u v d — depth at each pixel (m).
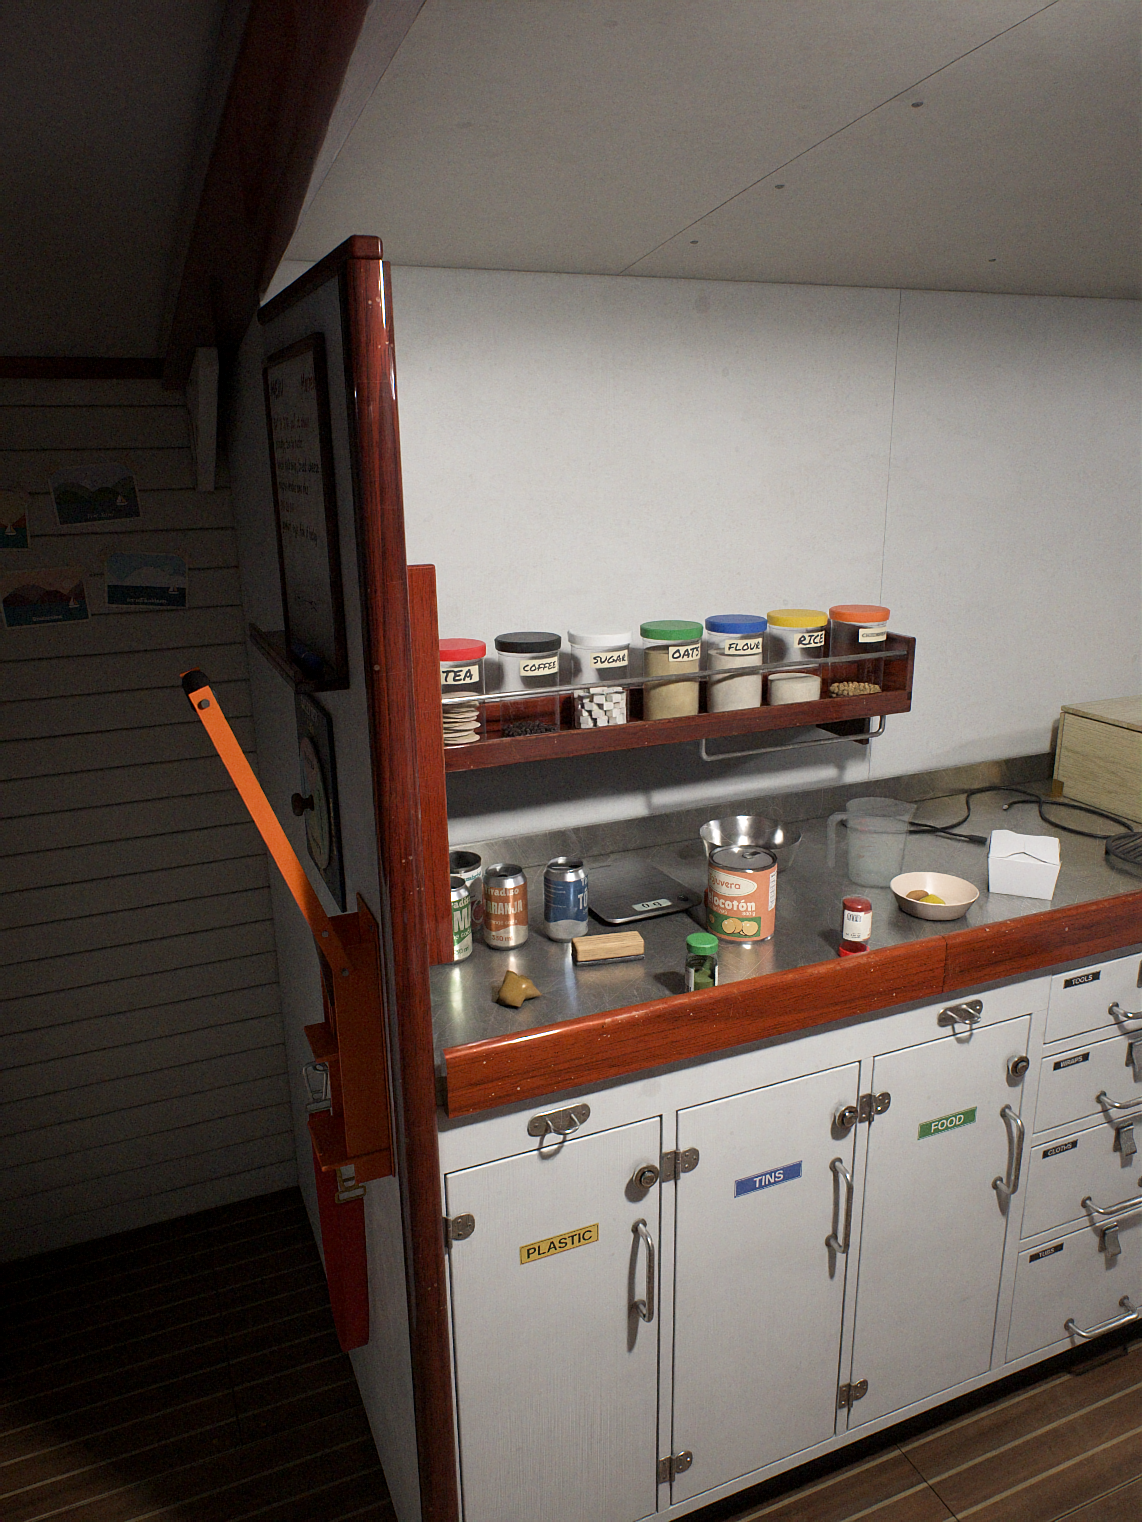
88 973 2.202
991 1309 1.793
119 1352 2.060
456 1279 1.350
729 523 1.890
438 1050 1.326
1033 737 2.305
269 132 0.965
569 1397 1.474
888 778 2.160
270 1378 1.997
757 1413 1.632
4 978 2.141
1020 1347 1.851
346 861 1.425
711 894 1.606
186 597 2.092
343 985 1.285
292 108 0.918
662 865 1.893
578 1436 1.499
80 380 1.933
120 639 2.067
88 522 1.994
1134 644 2.352
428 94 1.035
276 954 2.349
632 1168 1.416
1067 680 2.301
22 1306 2.174
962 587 2.128
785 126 1.166
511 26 0.911
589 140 1.172
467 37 0.927
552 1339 1.436
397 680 1.104
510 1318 1.400
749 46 0.973
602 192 1.338
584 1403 1.488
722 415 1.833
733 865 1.584
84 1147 2.291
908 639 1.799
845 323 1.880
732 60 0.999
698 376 1.798
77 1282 2.235
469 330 1.635
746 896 1.570
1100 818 2.089
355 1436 1.877
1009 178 1.380
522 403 1.695
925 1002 1.550
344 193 1.284
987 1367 1.829
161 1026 2.290
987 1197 1.715
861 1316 1.669
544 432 1.720
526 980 1.445
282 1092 2.437
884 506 2.008
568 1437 1.492
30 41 0.891
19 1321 2.137
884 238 1.609
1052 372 2.081
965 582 2.127
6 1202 2.255
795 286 1.826
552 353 1.693
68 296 1.600
